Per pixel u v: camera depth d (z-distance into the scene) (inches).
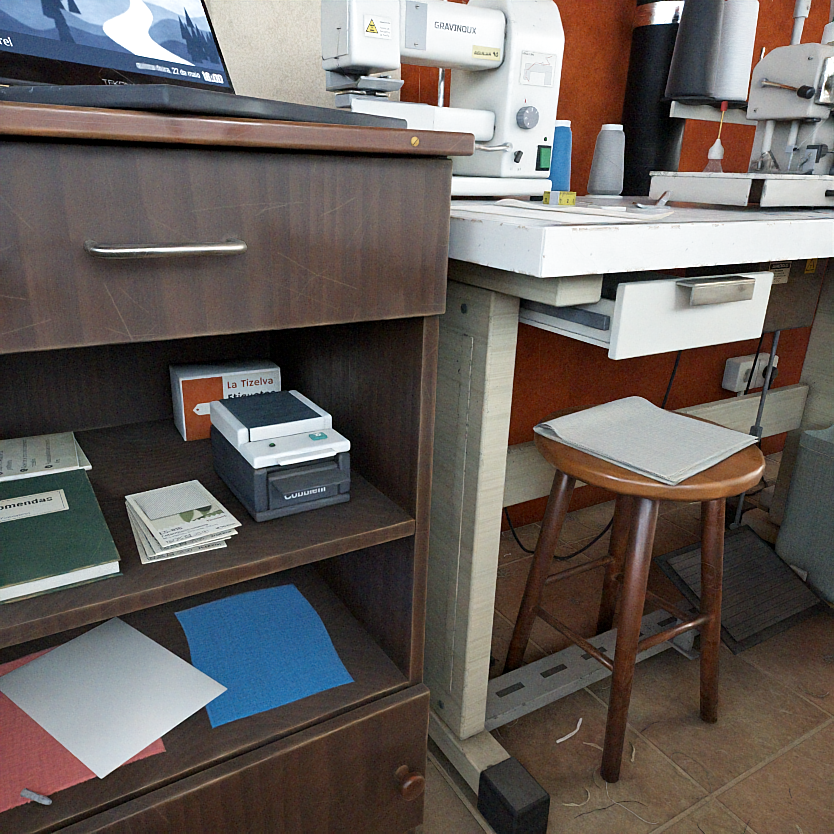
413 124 35.11
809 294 49.41
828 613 55.15
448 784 38.70
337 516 28.50
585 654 46.36
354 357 31.12
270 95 41.68
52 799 25.10
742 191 33.88
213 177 19.72
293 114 20.97
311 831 29.78
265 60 40.95
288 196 20.98
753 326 30.94
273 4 40.27
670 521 68.69
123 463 32.75
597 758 40.79
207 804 26.42
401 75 46.73
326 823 30.10
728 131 64.61
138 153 18.57
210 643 33.18
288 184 20.87
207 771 26.60
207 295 20.64
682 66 46.65
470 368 32.13
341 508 29.17
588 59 54.13
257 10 39.93
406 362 27.25
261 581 38.20
